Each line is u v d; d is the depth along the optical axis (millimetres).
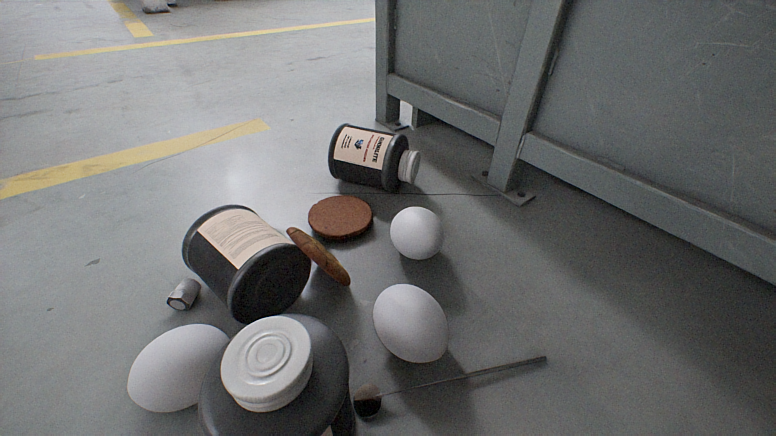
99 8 1669
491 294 379
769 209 302
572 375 310
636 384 305
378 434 269
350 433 255
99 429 267
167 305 357
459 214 488
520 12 412
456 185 546
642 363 321
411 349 282
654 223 368
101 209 476
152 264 400
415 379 304
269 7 1820
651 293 386
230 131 673
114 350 317
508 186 512
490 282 392
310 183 539
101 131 659
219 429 181
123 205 484
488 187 540
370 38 1323
